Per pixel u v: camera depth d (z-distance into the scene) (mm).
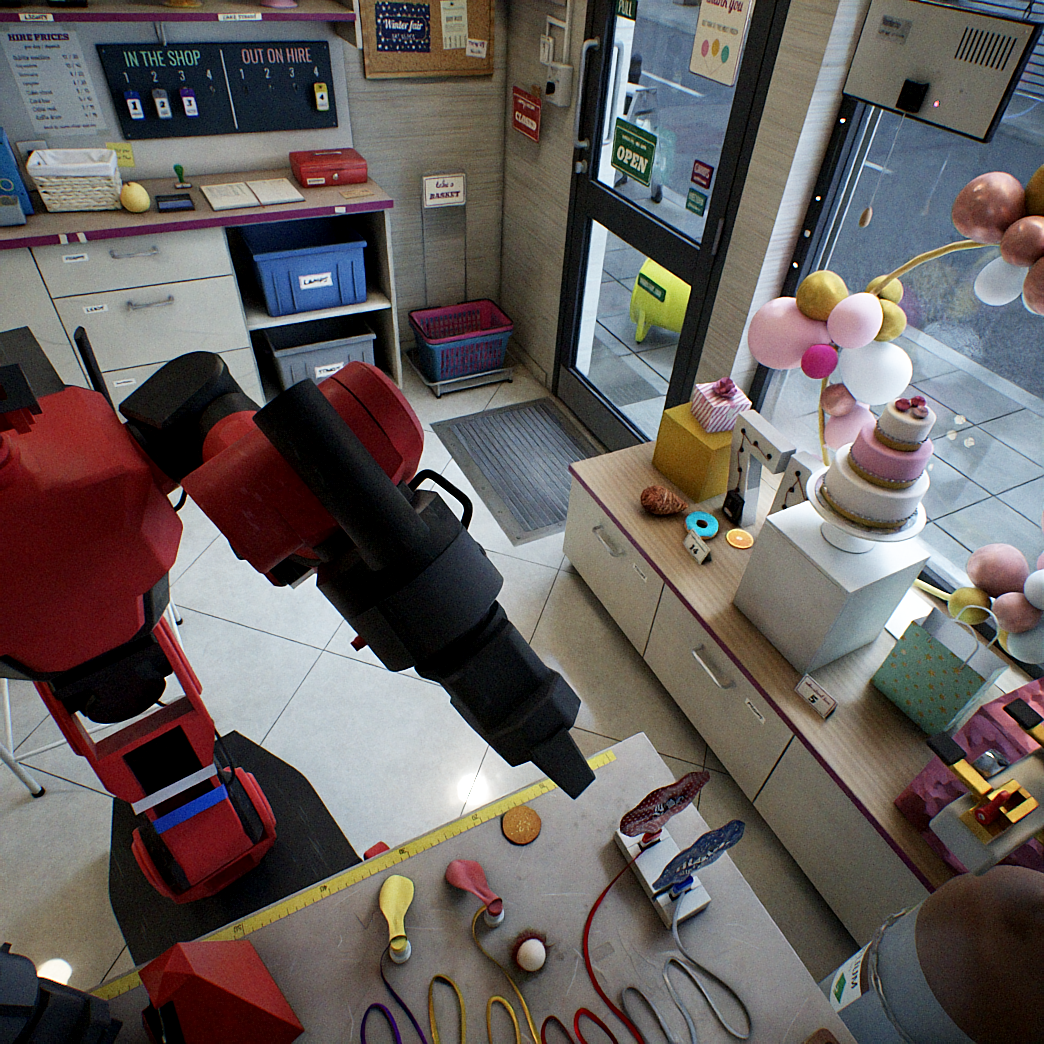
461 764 1946
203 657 2144
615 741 2027
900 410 1347
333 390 376
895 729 1575
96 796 1818
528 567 2504
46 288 2240
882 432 1365
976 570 1550
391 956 792
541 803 942
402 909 817
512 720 388
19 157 2316
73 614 749
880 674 1632
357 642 403
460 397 3260
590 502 2170
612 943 825
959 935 813
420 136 2875
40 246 2153
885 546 1564
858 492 1408
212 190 2443
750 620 1775
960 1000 805
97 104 2321
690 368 2365
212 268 2420
